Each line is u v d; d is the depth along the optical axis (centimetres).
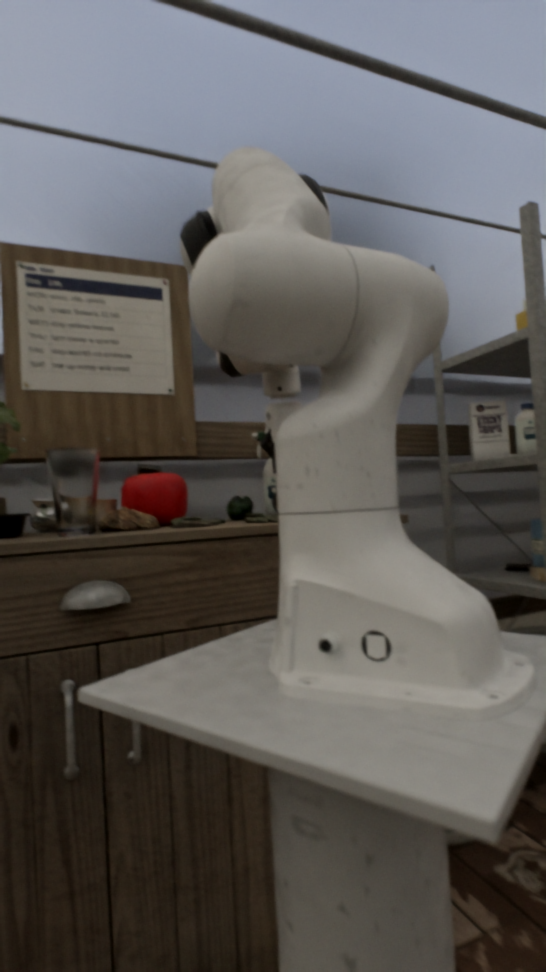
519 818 139.2
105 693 42.3
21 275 132.5
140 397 143.2
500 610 192.8
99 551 79.9
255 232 41.9
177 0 113.1
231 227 53.6
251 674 45.0
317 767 28.9
